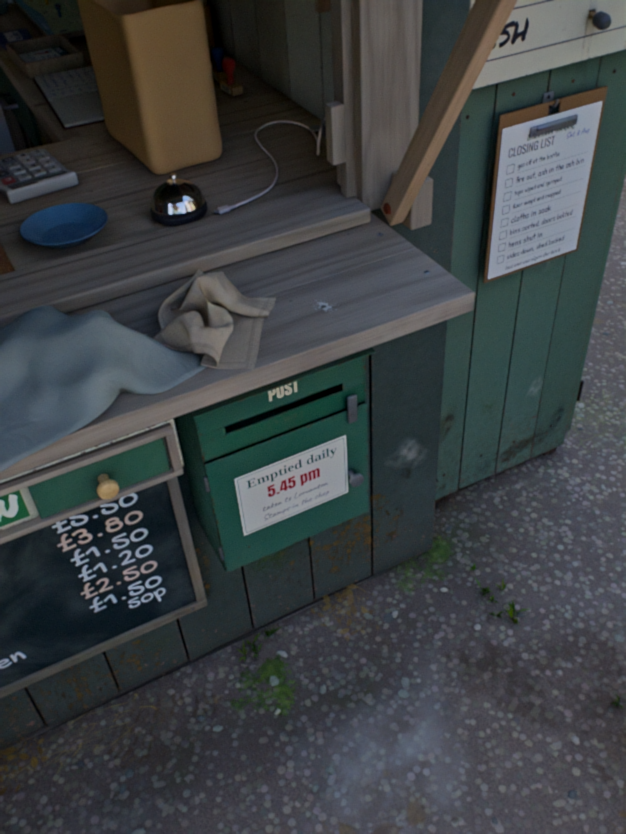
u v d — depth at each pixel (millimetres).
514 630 1651
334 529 1601
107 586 1366
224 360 911
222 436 1125
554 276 1621
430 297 989
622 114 1452
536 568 1767
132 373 868
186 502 1359
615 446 2042
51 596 1317
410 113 1097
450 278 1020
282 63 1517
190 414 1095
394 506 1650
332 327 952
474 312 1577
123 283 1014
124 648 1507
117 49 1228
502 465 1936
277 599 1647
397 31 1018
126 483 893
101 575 1344
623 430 2086
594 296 1722
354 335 939
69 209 1183
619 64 1381
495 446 1876
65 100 1565
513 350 1698
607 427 2097
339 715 1531
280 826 1385
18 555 1233
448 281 1015
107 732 1531
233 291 983
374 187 1139
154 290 1037
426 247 1279
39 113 1543
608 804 1385
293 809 1405
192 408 888
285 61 1503
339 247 1096
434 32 1066
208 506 1230
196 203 1158
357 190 1147
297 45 1435
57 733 1536
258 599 1616
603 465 1994
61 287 1007
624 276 2641
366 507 1373
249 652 1645
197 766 1472
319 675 1597
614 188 1555
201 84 1249
